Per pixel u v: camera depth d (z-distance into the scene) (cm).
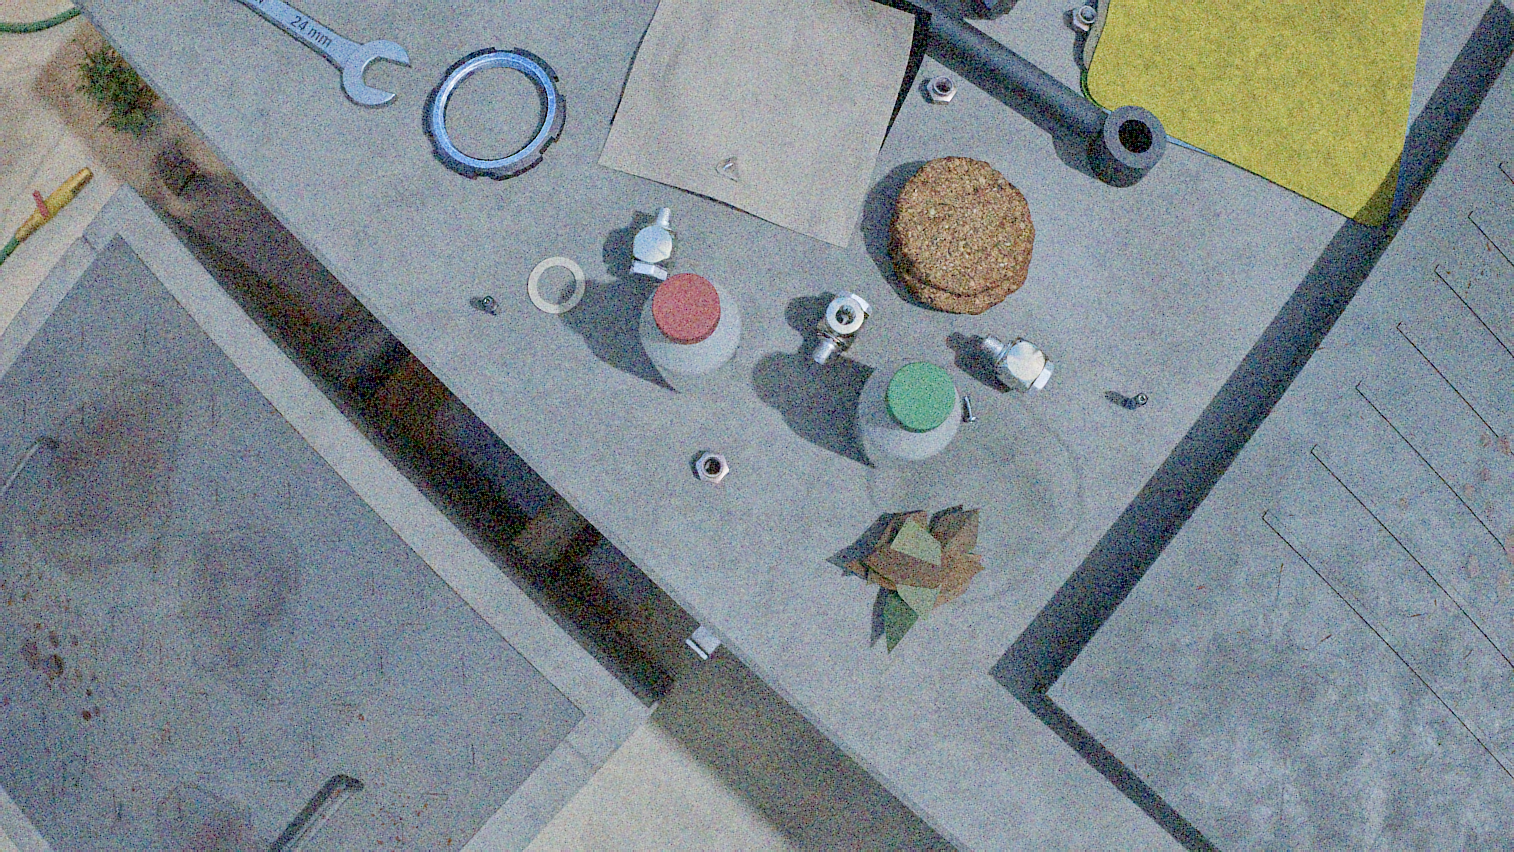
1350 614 75.3
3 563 130.6
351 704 129.1
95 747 127.9
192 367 134.0
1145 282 83.0
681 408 81.7
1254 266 83.3
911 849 170.5
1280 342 82.6
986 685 79.4
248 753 128.2
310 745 128.3
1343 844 73.2
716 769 171.9
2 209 182.5
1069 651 77.2
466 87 84.6
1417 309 78.1
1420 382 77.4
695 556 80.4
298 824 127.2
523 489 177.0
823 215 83.2
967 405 81.4
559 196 83.5
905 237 79.6
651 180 83.7
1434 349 77.7
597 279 82.8
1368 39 85.1
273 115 84.3
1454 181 79.4
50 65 186.1
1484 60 86.0
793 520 80.8
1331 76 84.6
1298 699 74.6
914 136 84.3
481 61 83.5
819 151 83.7
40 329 134.5
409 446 160.9
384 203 83.4
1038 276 83.0
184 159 181.2
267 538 131.5
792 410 81.7
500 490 176.9
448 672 129.8
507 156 82.7
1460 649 75.0
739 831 170.8
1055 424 81.7
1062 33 85.5
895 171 83.9
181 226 149.8
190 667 129.4
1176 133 84.0
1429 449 76.8
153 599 130.4
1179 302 82.9
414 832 127.3
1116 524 80.8
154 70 84.9
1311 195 83.6
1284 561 75.8
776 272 82.9
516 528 176.2
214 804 127.3
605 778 171.6
